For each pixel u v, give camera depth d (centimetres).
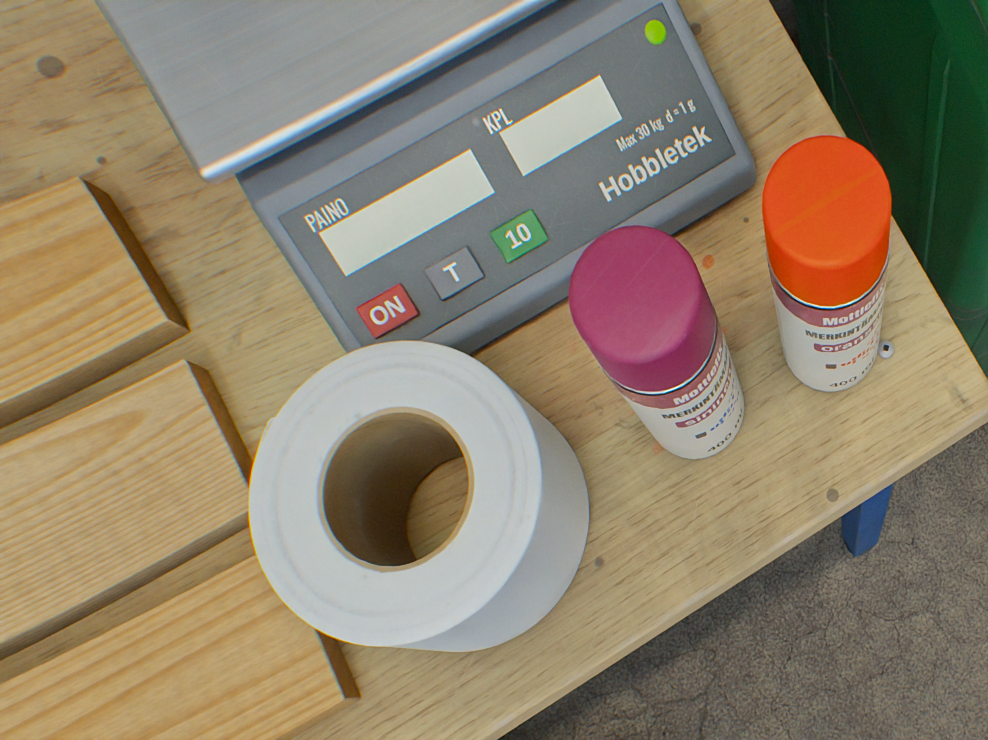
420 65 59.3
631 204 63.9
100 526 62.4
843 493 65.0
